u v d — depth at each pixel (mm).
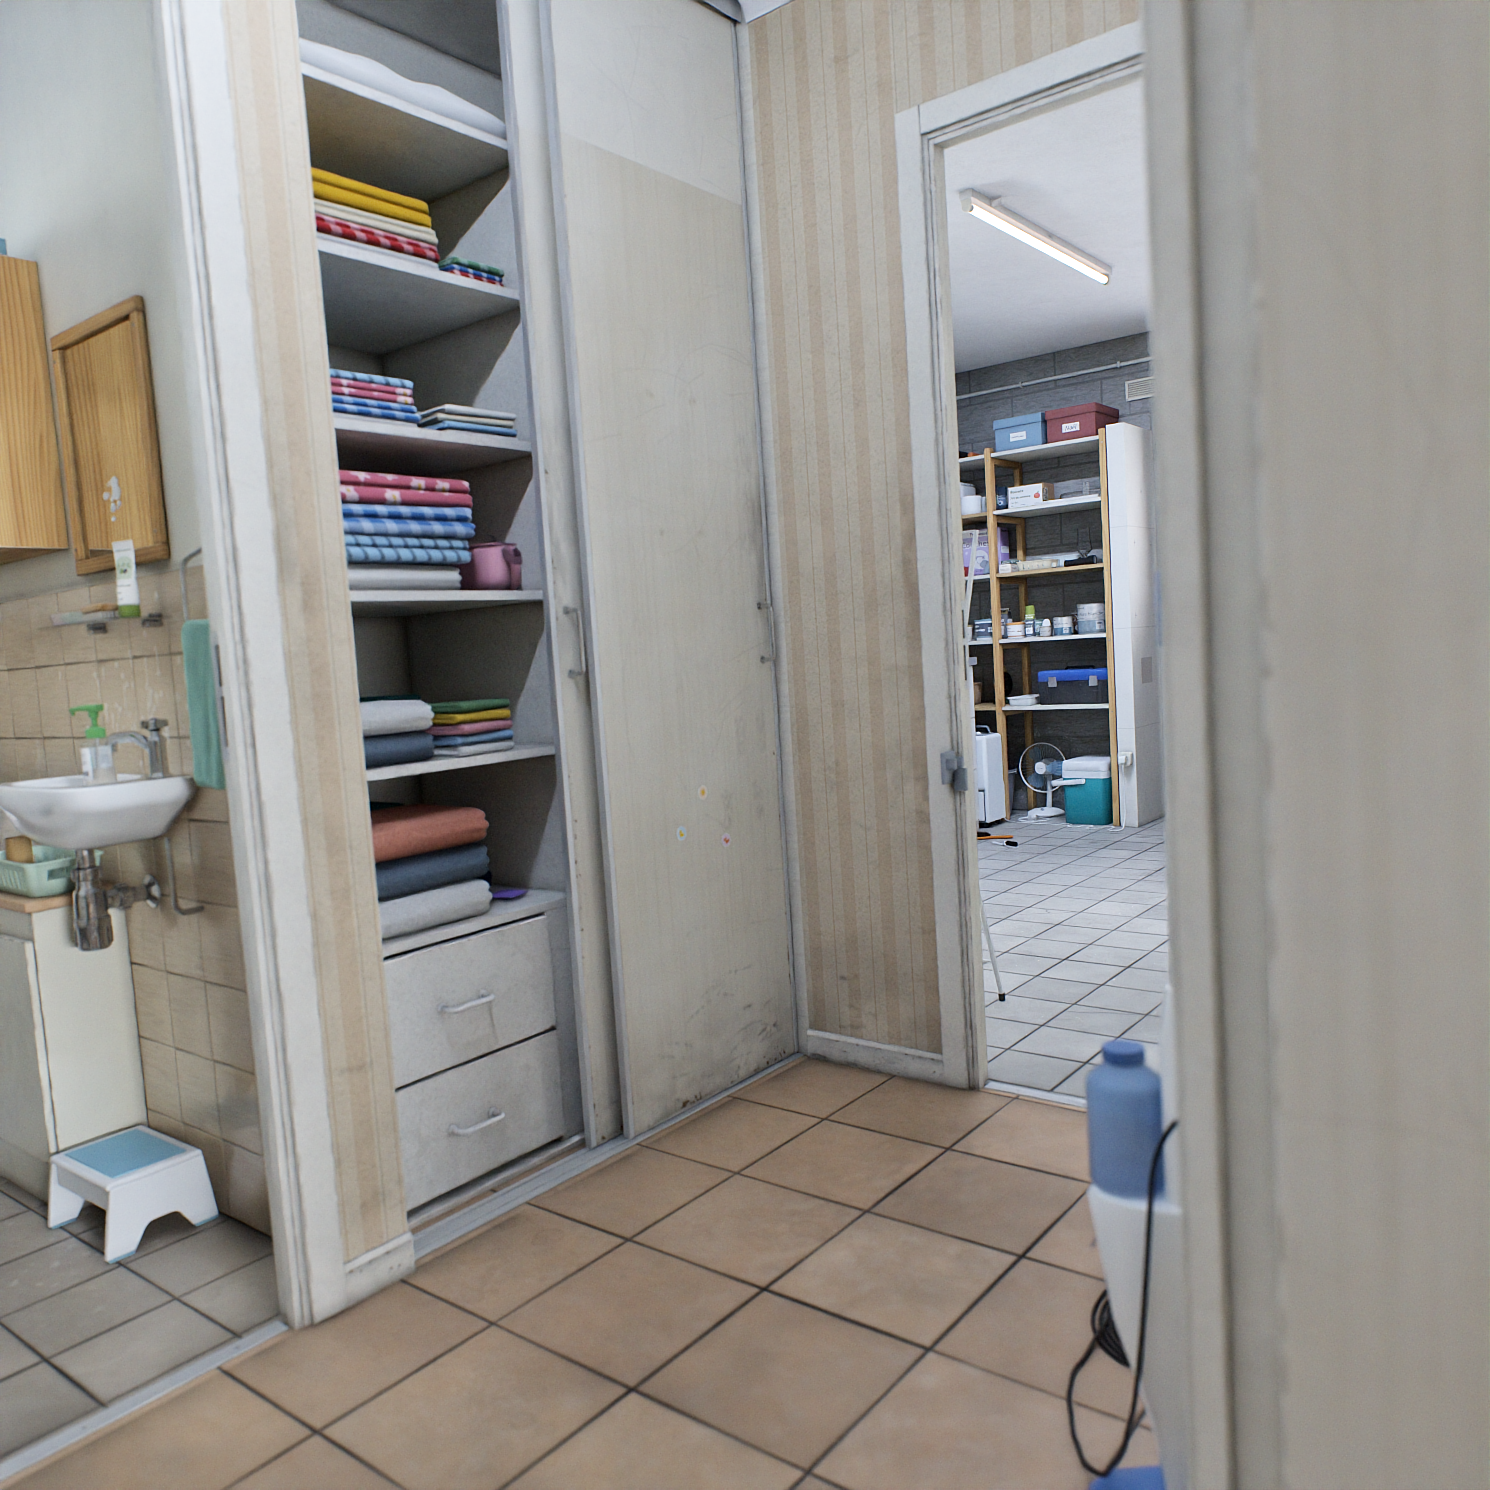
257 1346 1797
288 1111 1818
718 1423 1550
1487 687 695
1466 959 717
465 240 2493
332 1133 1879
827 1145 2388
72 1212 2262
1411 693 721
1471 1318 736
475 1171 2270
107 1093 2351
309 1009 1834
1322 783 759
